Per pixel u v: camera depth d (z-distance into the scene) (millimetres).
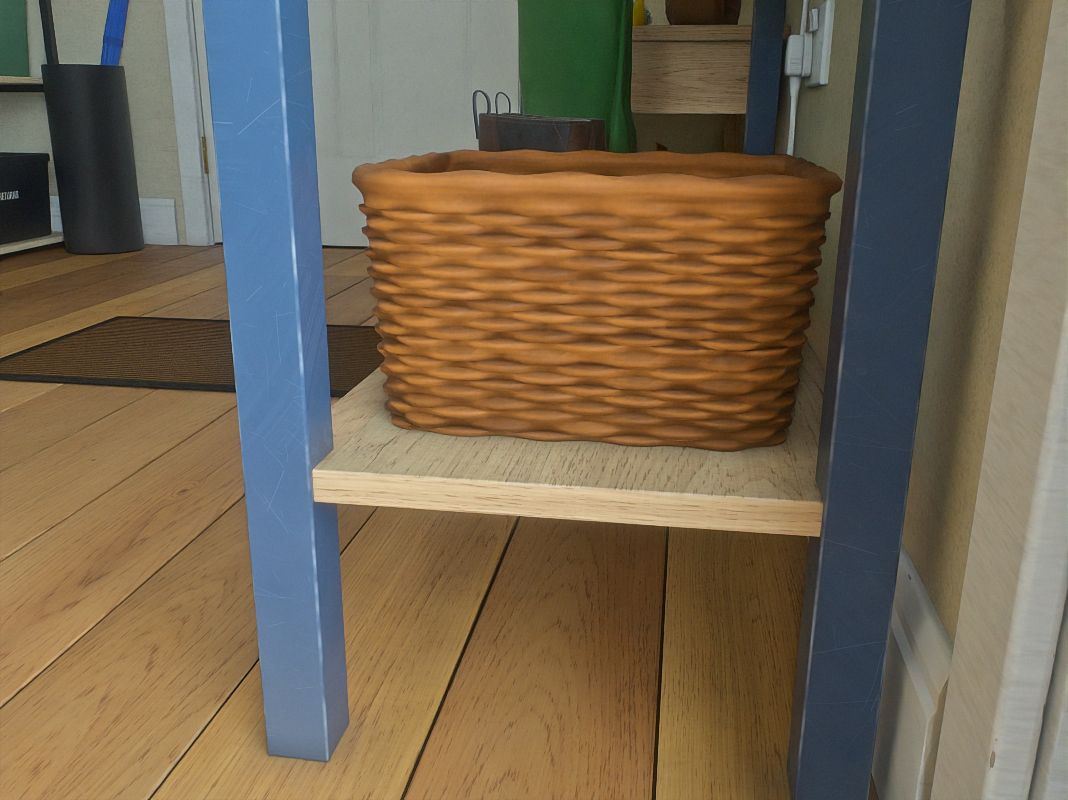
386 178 537
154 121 2670
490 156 789
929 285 451
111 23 2461
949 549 490
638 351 555
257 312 508
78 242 2553
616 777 576
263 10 462
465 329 566
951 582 483
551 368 566
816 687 520
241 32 467
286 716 581
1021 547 344
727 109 1450
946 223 527
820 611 507
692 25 1414
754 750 602
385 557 855
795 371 576
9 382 1387
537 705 645
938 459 518
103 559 849
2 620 748
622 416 570
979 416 453
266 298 505
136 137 2692
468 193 531
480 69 2496
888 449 476
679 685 669
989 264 450
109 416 1237
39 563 841
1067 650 343
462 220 542
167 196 2728
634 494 509
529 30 1100
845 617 506
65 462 1077
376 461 547
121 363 1468
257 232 495
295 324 506
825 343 935
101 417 1234
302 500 536
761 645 719
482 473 530
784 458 556
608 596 789
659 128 2466
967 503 464
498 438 587
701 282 534
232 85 475
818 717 525
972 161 485
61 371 1422
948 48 421
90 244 2551
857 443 478
